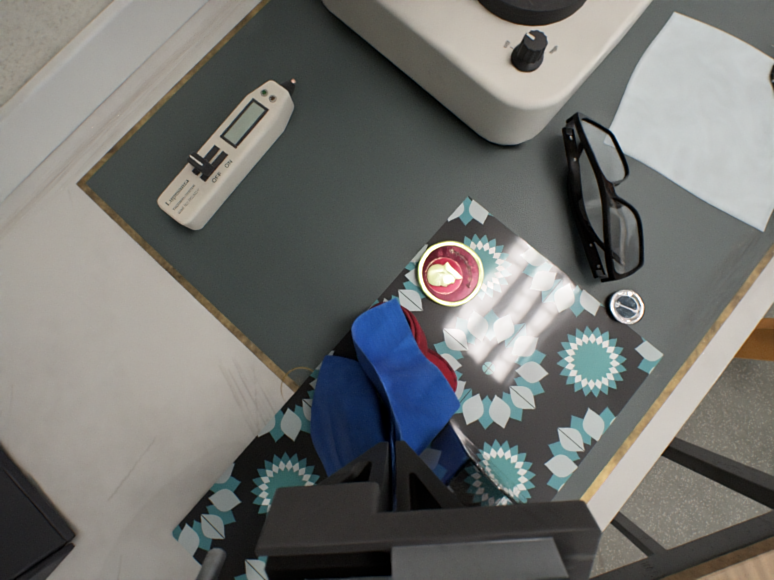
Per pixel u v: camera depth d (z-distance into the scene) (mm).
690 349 267
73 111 291
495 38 237
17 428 271
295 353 274
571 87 233
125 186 295
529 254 279
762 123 289
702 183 283
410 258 281
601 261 278
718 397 1077
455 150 293
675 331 269
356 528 79
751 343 966
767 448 1054
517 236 281
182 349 276
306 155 295
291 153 296
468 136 294
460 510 81
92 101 297
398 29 255
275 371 272
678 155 287
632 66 299
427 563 73
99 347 278
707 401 1076
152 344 277
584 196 285
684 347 267
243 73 306
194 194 269
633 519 1037
